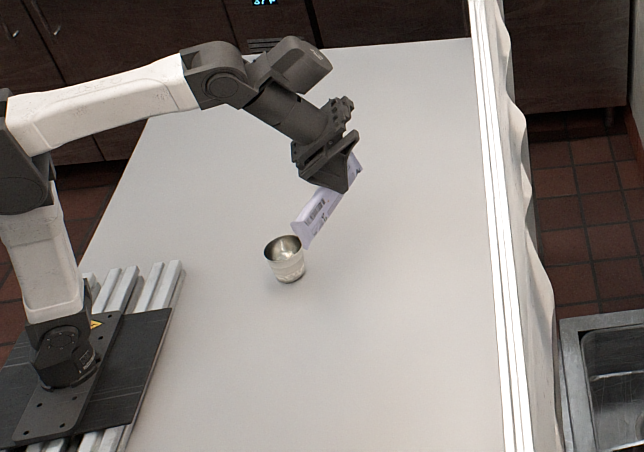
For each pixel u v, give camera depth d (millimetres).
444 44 2071
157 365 1325
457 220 1567
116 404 1223
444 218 1572
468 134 1779
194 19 2475
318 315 1393
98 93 1031
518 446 553
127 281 1407
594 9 2664
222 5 2462
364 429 1230
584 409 1300
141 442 1226
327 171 1199
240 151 1732
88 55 2498
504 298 650
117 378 1256
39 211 1065
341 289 1436
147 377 1259
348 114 1203
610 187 2804
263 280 1454
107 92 1032
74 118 1027
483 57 928
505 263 679
